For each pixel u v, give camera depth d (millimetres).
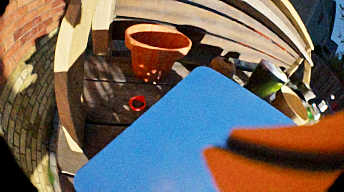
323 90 1930
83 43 122
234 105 112
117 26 261
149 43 273
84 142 110
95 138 124
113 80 222
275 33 400
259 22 345
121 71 249
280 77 168
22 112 198
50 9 397
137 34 236
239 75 421
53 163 288
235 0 191
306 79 562
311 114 196
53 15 476
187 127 78
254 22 343
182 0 966
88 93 175
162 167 51
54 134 503
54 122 585
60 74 85
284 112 182
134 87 228
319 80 2124
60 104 86
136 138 61
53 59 663
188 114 88
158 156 56
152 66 210
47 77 584
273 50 484
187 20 301
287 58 582
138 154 53
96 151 109
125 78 238
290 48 510
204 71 143
